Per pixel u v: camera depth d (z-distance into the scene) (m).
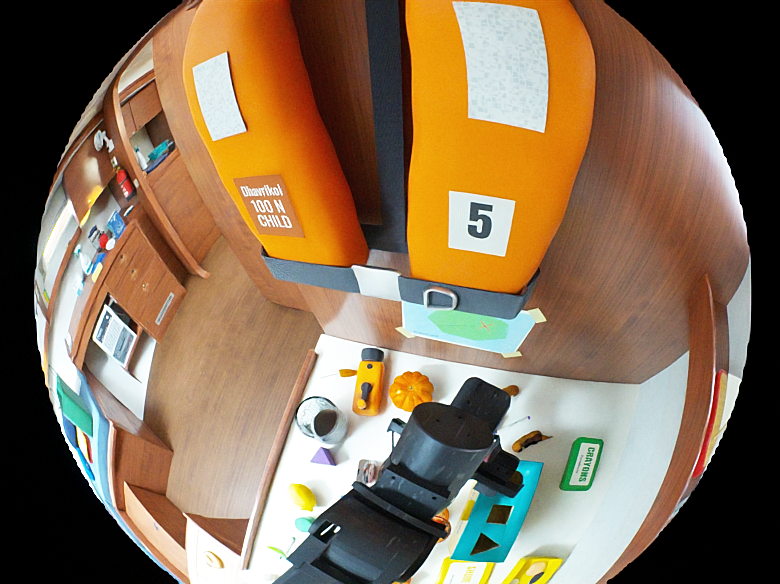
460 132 0.160
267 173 0.224
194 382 1.445
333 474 0.509
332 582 0.098
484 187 0.187
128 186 1.147
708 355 0.155
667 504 0.079
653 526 0.069
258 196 0.249
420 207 0.225
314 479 0.504
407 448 0.179
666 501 0.088
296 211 0.258
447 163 0.183
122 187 1.105
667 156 0.145
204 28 0.093
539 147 0.148
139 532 0.363
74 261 0.957
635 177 0.191
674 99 0.079
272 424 1.291
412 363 0.635
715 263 0.177
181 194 1.662
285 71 0.160
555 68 0.100
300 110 0.193
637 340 0.382
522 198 0.183
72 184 0.618
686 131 0.098
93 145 0.713
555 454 0.470
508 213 0.196
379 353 0.611
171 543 0.470
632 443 0.404
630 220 0.232
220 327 1.655
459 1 0.083
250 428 1.280
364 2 0.138
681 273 0.237
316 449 0.543
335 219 0.272
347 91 0.227
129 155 0.976
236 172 0.230
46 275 0.505
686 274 0.232
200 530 0.501
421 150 0.186
